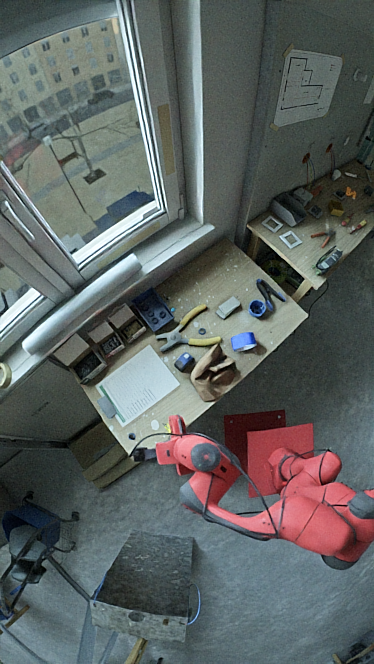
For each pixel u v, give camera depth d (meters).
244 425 1.549
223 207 0.961
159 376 0.951
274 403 1.597
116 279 0.841
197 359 0.971
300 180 1.062
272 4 0.211
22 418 0.986
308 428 1.010
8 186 0.403
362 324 1.749
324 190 1.153
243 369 0.948
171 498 1.403
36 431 1.151
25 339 0.777
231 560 1.195
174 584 0.749
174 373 0.956
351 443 1.440
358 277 1.899
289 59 0.370
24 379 0.854
